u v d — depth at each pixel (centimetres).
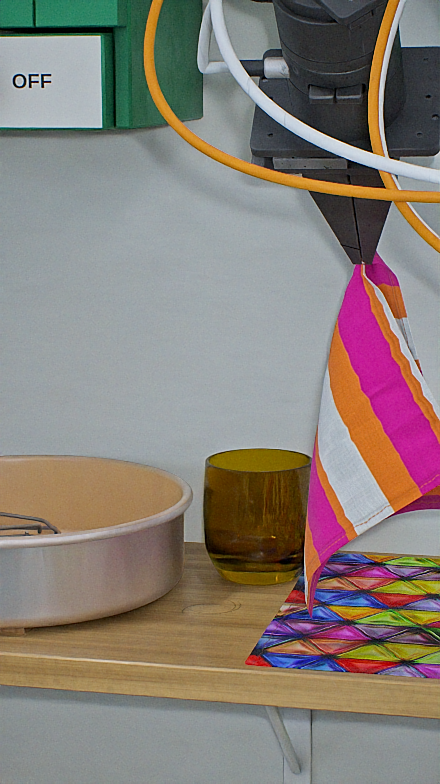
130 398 137.0
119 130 133.4
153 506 132.3
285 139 96.8
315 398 133.6
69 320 137.0
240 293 133.4
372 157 76.5
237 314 133.8
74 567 115.2
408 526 133.7
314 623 117.4
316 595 123.5
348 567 130.1
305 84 93.3
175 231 133.8
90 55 111.5
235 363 134.5
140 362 136.3
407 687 106.5
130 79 113.1
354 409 106.4
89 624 117.8
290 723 138.1
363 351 106.4
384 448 106.1
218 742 140.4
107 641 114.4
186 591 124.9
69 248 135.9
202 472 136.7
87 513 136.5
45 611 115.1
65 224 135.7
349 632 115.5
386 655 111.0
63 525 137.2
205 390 135.4
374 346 106.3
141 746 142.0
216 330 134.4
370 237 102.9
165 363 135.8
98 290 136.0
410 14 126.9
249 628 116.7
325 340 132.6
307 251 131.7
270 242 132.2
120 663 110.6
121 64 112.9
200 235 133.4
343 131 95.4
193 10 127.5
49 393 138.4
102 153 134.0
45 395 138.5
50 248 136.3
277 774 139.7
